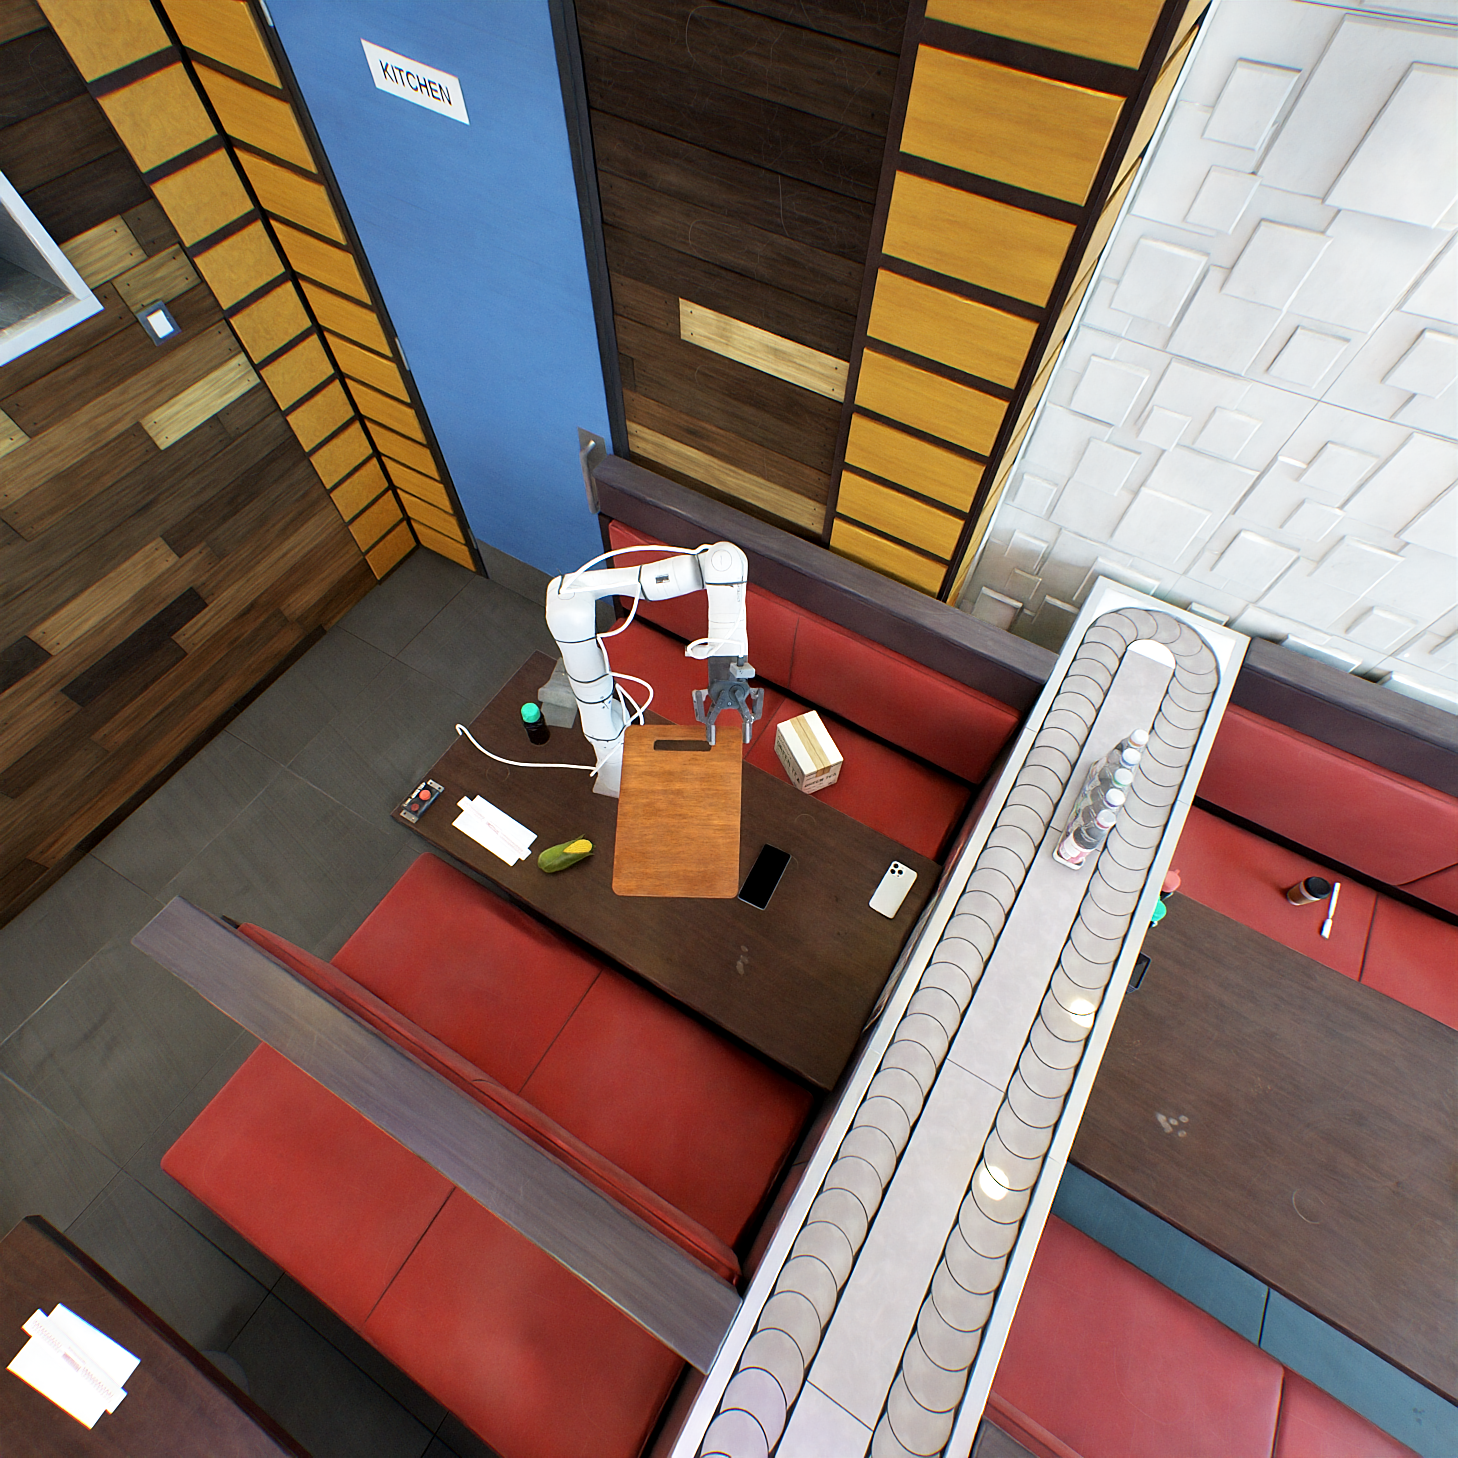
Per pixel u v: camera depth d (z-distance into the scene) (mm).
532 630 3292
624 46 1445
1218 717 1885
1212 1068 1810
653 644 2697
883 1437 1251
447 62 1654
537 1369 1761
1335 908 2289
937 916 1644
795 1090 2044
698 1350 1281
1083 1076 1500
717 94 1423
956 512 1825
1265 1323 2211
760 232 1571
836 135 1370
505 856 2027
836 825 2082
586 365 2100
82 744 2601
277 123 2017
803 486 2029
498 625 3302
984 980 1582
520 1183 1388
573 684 1658
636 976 2625
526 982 2156
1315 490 1710
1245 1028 1853
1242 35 1287
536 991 2145
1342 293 1446
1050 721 1877
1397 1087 1801
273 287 2436
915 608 2007
